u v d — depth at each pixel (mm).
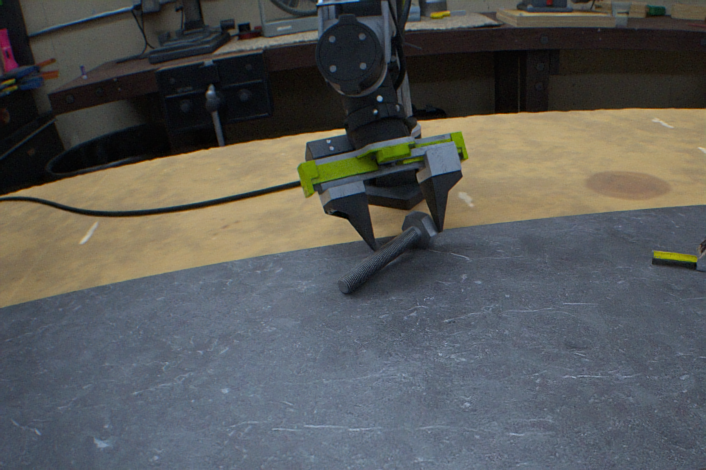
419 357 483
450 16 2054
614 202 750
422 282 578
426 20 1956
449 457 397
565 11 1900
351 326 517
